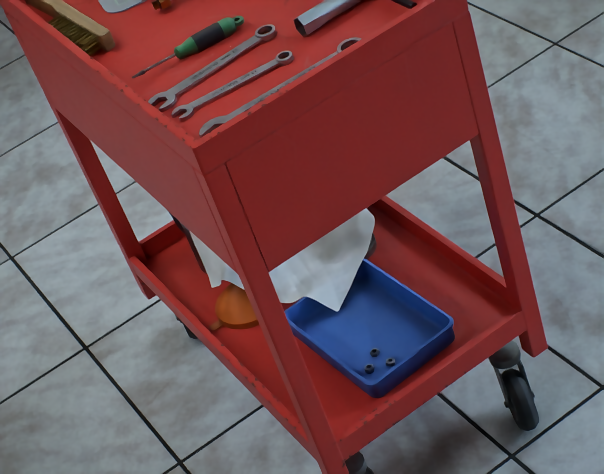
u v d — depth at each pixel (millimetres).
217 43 1722
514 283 1885
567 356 2143
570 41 2825
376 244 2176
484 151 1735
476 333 1958
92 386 2417
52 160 3056
